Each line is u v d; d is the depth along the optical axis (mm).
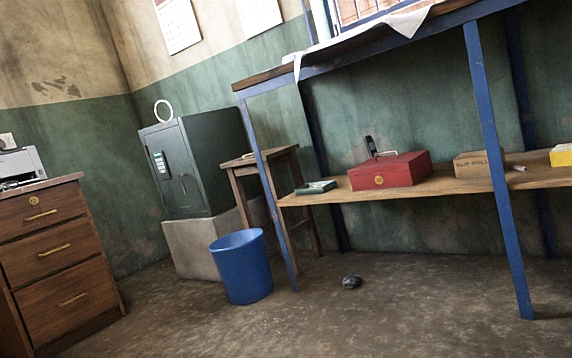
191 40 2435
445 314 1396
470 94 1607
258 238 1867
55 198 1942
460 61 1596
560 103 1446
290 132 2202
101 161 2791
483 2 1095
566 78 1417
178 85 2654
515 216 1639
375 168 1526
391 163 1495
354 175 1591
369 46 1314
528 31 1443
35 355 1867
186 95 2635
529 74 1476
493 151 1184
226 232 2188
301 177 2142
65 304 1897
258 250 1867
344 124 1983
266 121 2284
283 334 1538
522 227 1635
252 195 2393
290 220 2395
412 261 1861
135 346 1777
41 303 1864
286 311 1707
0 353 2112
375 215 2025
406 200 1900
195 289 2240
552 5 1387
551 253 1589
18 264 1815
